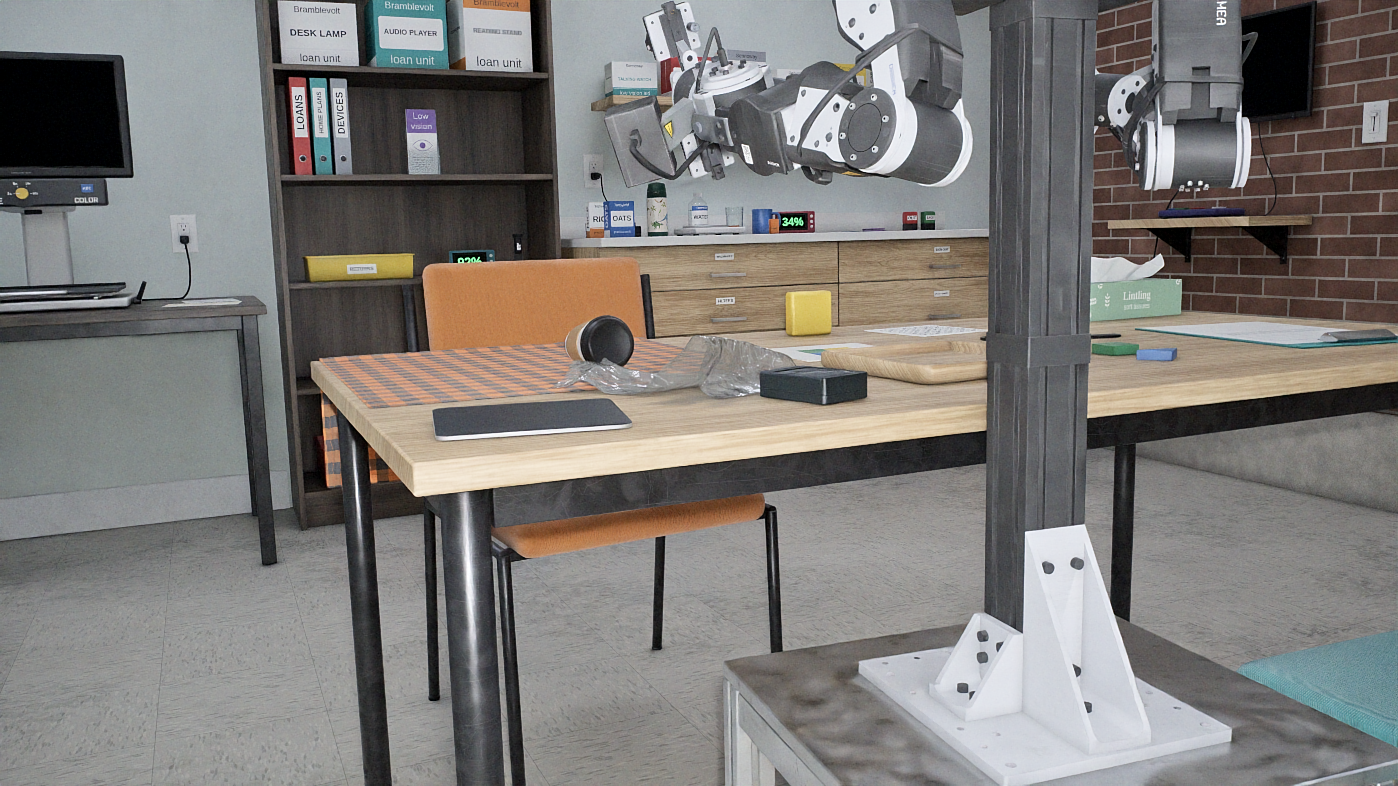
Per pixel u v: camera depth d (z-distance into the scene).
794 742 0.937
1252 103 3.695
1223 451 3.943
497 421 0.918
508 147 3.975
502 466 0.814
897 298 4.040
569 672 2.299
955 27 0.799
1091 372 1.190
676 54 1.050
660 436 0.871
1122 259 1.876
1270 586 2.724
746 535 3.319
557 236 3.729
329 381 1.290
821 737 0.932
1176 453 4.139
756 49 4.344
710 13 4.246
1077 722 0.876
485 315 2.093
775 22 4.364
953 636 1.157
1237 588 2.716
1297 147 3.606
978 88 4.802
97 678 2.319
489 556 0.852
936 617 2.572
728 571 2.967
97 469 3.554
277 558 3.192
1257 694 0.992
